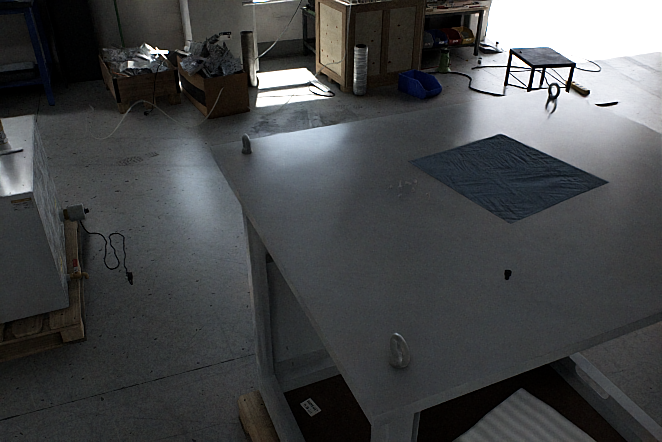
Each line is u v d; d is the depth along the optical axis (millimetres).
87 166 3920
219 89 4533
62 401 2225
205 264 2974
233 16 5121
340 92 5153
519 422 1986
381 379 891
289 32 6013
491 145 1614
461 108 1855
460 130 1705
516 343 957
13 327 2402
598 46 6404
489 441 1922
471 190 1396
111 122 4572
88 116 4678
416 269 1129
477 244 1202
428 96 5014
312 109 4805
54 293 2450
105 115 4696
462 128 1718
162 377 2327
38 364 2387
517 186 1413
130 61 4720
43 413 2177
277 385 1988
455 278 1105
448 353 938
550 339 965
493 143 1626
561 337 969
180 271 2924
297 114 4712
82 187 3670
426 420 1997
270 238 1222
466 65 5821
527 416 2007
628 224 1267
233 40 5229
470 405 2051
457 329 986
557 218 1289
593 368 2053
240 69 4560
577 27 7121
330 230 1248
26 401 2225
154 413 2176
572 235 1231
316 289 1077
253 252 1706
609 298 1055
